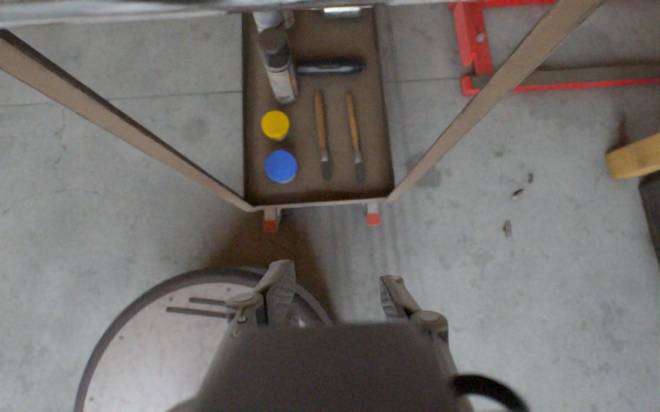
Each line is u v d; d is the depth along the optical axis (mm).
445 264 851
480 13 979
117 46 987
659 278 842
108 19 82
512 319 823
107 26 1002
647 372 797
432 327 114
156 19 1006
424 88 955
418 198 888
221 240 866
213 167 908
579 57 975
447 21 1002
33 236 870
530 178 892
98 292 839
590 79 920
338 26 847
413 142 921
